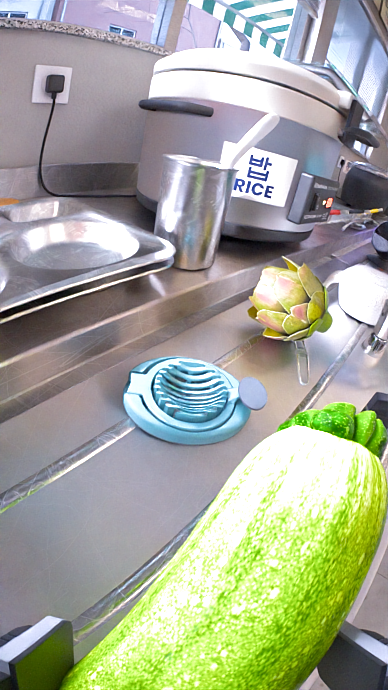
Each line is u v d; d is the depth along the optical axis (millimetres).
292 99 362
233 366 349
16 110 454
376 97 1819
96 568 157
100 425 250
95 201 614
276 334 412
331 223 964
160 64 401
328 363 391
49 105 500
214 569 55
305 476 63
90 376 295
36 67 414
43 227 352
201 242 382
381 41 1332
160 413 251
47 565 149
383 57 1517
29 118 487
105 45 484
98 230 386
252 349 382
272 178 445
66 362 270
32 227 338
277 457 71
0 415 232
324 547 52
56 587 139
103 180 701
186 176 327
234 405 278
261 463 72
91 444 231
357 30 1100
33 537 161
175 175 332
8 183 521
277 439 78
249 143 300
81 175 646
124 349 338
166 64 387
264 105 368
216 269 427
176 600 53
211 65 346
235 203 469
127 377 303
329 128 413
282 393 329
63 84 466
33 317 265
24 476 195
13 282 231
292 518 57
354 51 1199
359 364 405
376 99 1804
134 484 215
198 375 311
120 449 236
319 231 799
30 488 187
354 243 975
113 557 166
